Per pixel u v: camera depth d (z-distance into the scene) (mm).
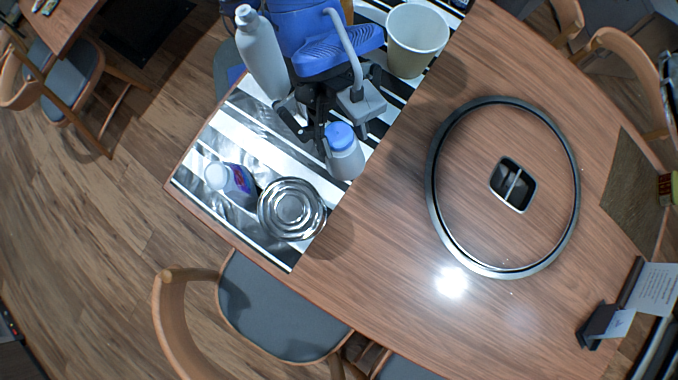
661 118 688
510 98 671
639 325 1254
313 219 522
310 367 1286
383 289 619
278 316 881
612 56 1179
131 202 1390
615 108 672
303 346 870
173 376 1269
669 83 171
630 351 1230
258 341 873
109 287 1330
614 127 664
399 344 603
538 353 590
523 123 664
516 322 603
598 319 553
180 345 602
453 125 663
